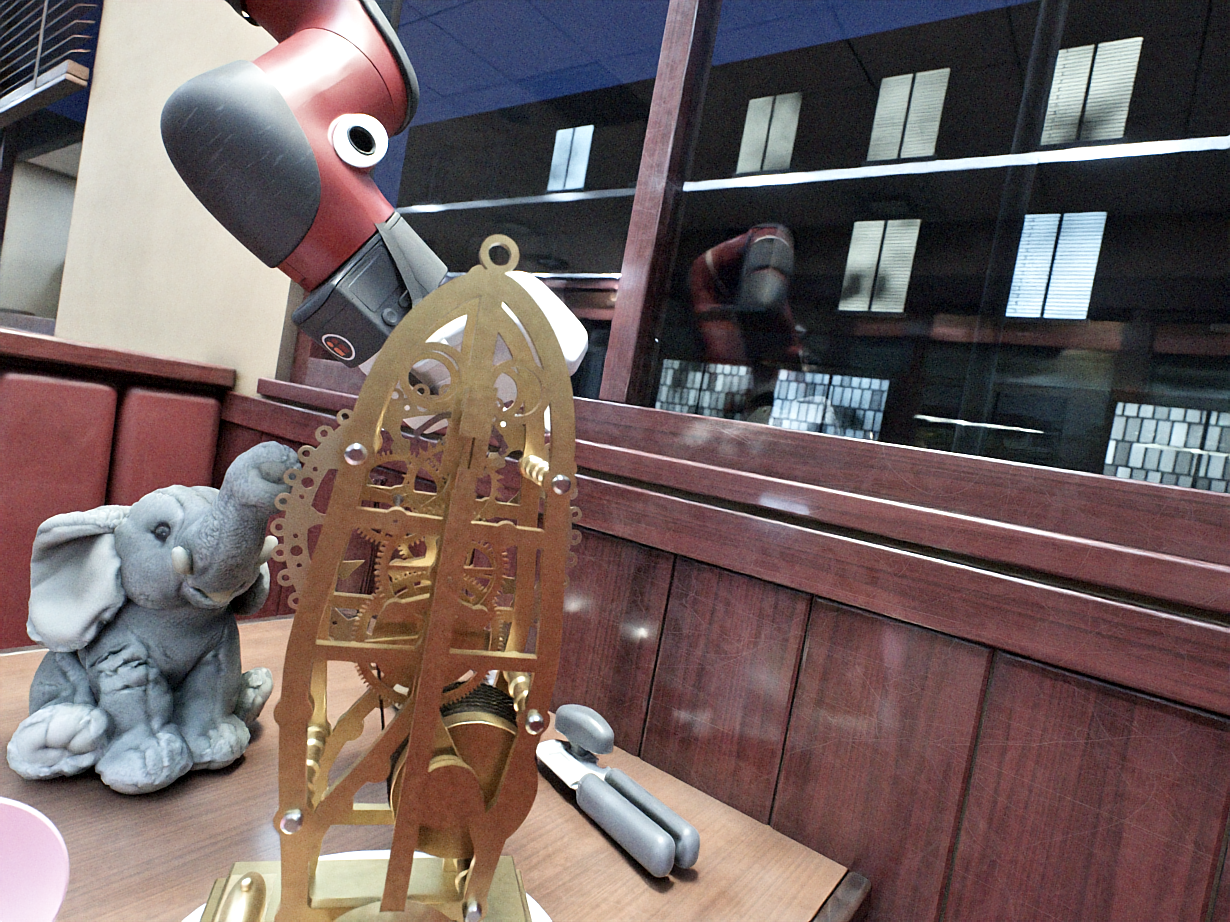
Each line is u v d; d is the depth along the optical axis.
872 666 0.549
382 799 0.531
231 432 1.225
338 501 0.295
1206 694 0.424
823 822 0.562
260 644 0.785
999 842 0.489
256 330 1.213
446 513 0.309
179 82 1.510
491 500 0.347
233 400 1.215
